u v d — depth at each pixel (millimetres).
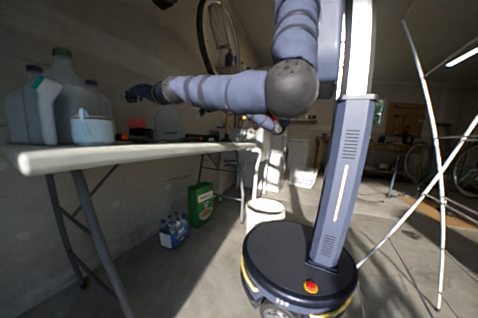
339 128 460
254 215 1004
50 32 463
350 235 1183
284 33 232
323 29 371
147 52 873
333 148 486
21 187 466
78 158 234
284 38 231
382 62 2503
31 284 488
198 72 1342
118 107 781
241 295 691
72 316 497
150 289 687
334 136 480
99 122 288
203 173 1644
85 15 551
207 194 1277
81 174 329
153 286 705
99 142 295
